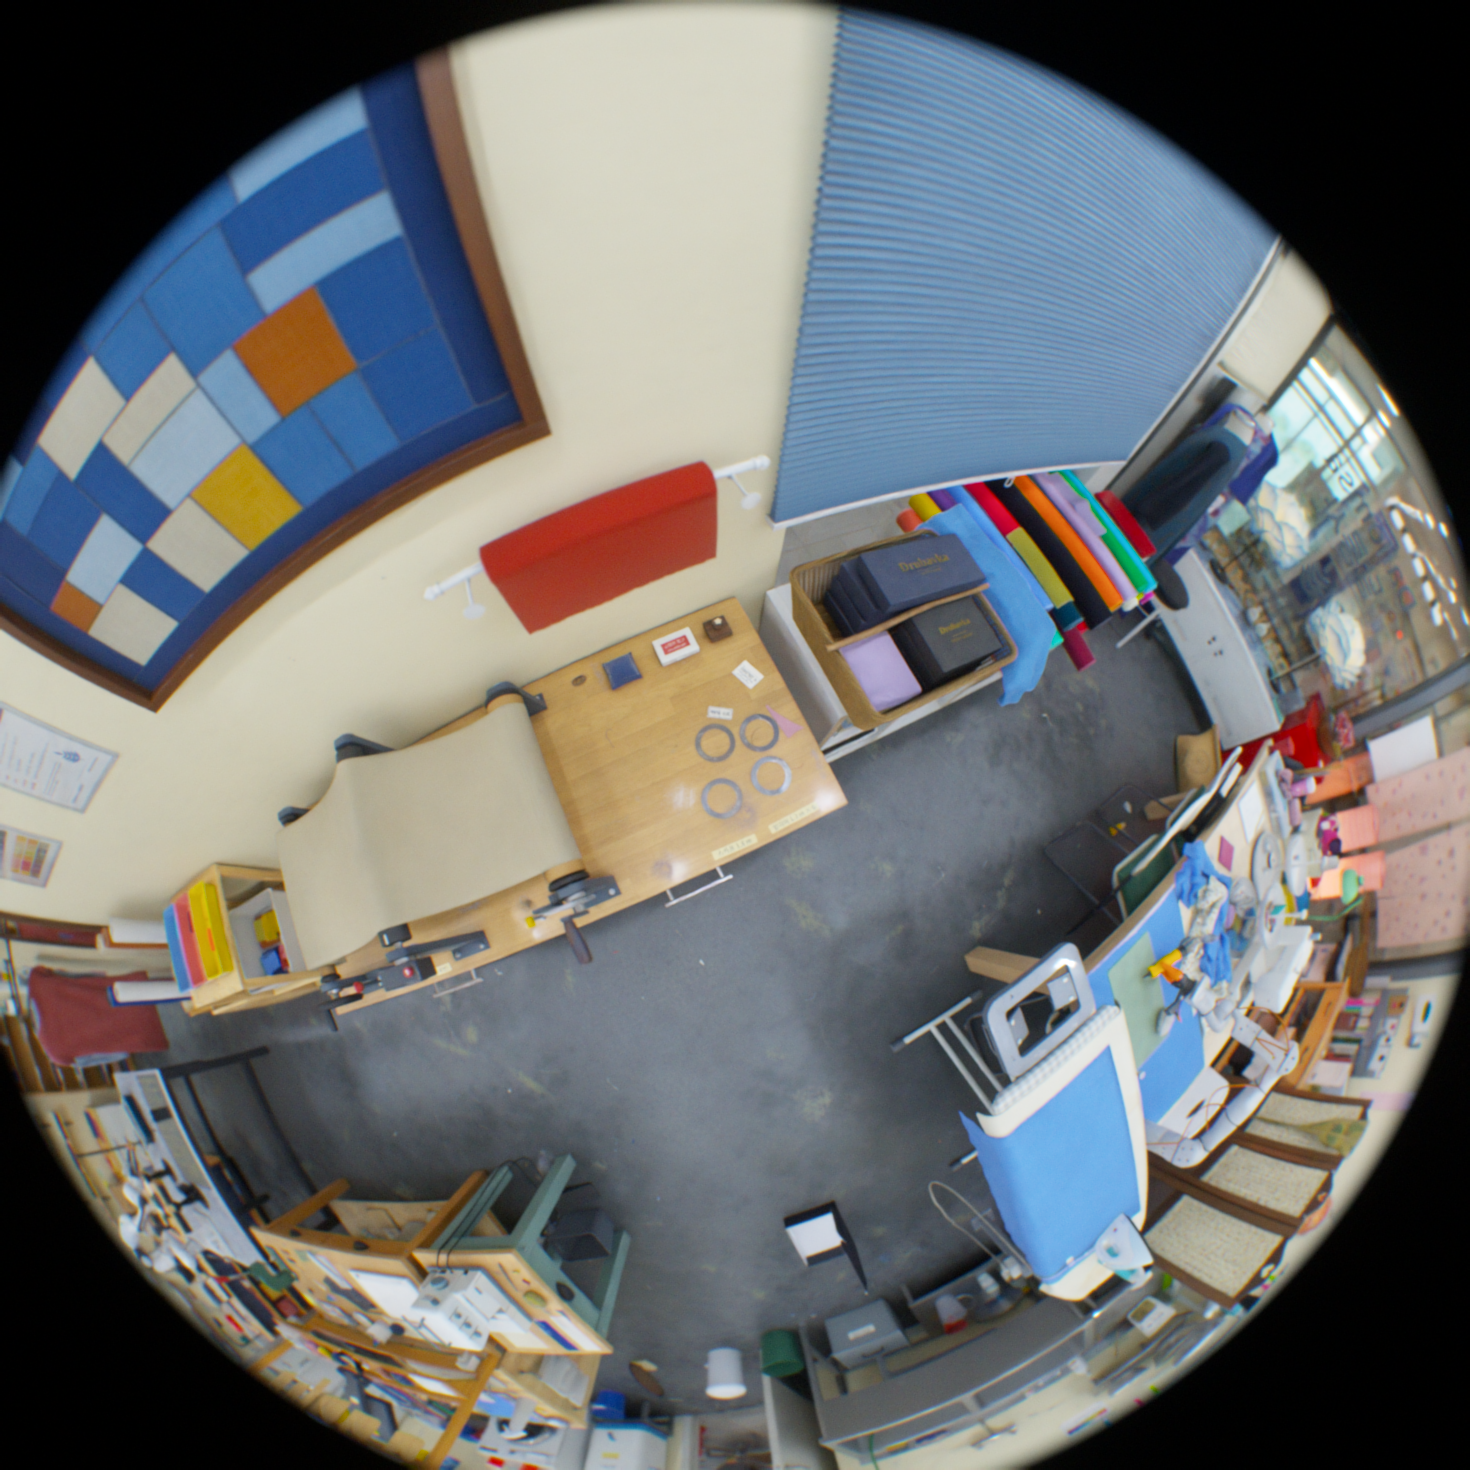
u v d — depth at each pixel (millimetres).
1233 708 1609
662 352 465
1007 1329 625
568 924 729
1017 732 1925
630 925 1727
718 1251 1350
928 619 1008
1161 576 1592
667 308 399
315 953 748
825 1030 1632
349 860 744
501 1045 1593
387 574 590
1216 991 914
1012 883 1764
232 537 338
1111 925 1704
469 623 807
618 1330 1154
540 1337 645
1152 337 461
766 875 1778
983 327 486
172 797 605
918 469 867
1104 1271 527
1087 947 1684
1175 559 1642
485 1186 1259
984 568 1092
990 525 1139
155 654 352
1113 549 1105
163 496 208
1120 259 260
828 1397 727
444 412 400
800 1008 1655
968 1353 588
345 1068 1503
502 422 458
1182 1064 873
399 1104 1483
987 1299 950
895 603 920
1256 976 855
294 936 1217
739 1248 1356
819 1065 1597
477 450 461
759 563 1075
